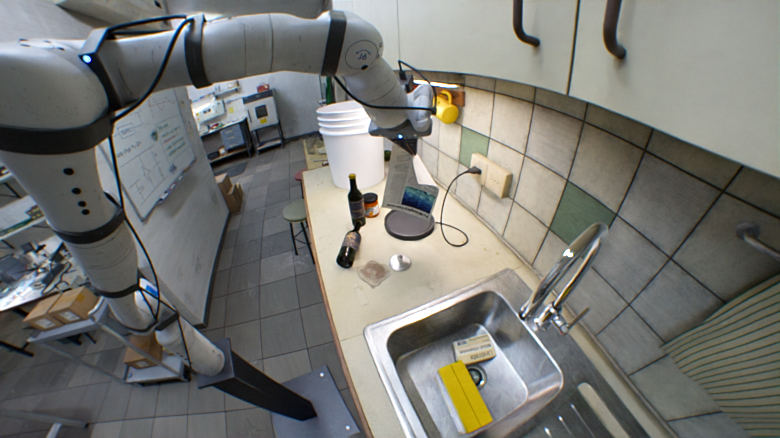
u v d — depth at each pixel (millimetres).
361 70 224
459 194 944
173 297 1124
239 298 1643
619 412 264
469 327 685
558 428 292
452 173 947
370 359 478
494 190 692
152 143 1054
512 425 339
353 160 964
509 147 611
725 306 134
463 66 272
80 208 104
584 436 259
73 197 94
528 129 517
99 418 611
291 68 194
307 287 1746
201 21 110
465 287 617
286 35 156
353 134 887
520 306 550
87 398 670
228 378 444
